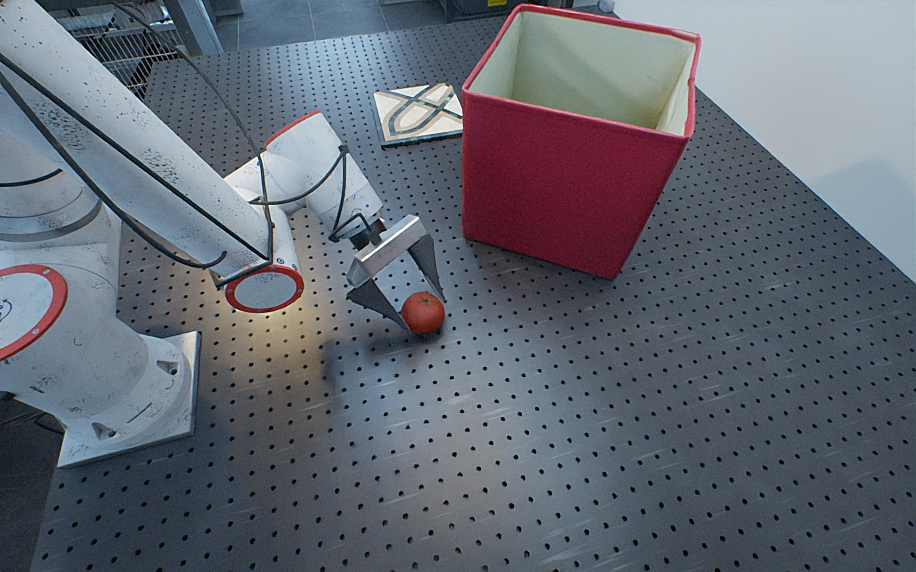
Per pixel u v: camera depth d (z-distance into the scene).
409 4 3.185
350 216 0.525
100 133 0.280
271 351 0.631
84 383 0.453
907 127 0.673
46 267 0.439
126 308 0.673
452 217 0.792
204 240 0.392
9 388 0.411
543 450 0.552
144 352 0.526
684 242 0.760
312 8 3.136
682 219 0.792
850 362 0.627
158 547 0.488
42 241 0.458
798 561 0.484
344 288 0.698
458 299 0.686
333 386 0.600
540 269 0.723
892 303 0.687
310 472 0.535
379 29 2.953
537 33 0.701
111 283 0.506
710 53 0.994
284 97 1.017
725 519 0.508
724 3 0.930
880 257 0.742
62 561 0.479
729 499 0.520
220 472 0.534
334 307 0.676
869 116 0.719
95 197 0.496
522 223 0.675
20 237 0.445
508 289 0.698
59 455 0.545
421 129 0.931
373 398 0.591
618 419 0.576
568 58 0.714
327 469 0.537
